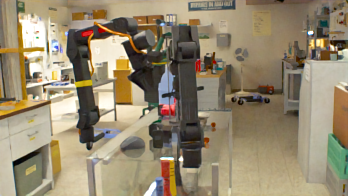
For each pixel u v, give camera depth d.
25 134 2.892
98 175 3.710
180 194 1.916
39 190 3.112
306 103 3.397
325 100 3.190
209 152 4.406
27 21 8.058
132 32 1.271
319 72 3.169
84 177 3.657
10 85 3.565
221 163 3.987
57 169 3.813
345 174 2.718
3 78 3.423
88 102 1.412
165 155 4.339
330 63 3.138
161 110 1.913
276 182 3.376
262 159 4.067
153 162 4.091
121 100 8.045
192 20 9.320
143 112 6.253
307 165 3.301
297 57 6.889
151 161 4.128
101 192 3.270
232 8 9.282
